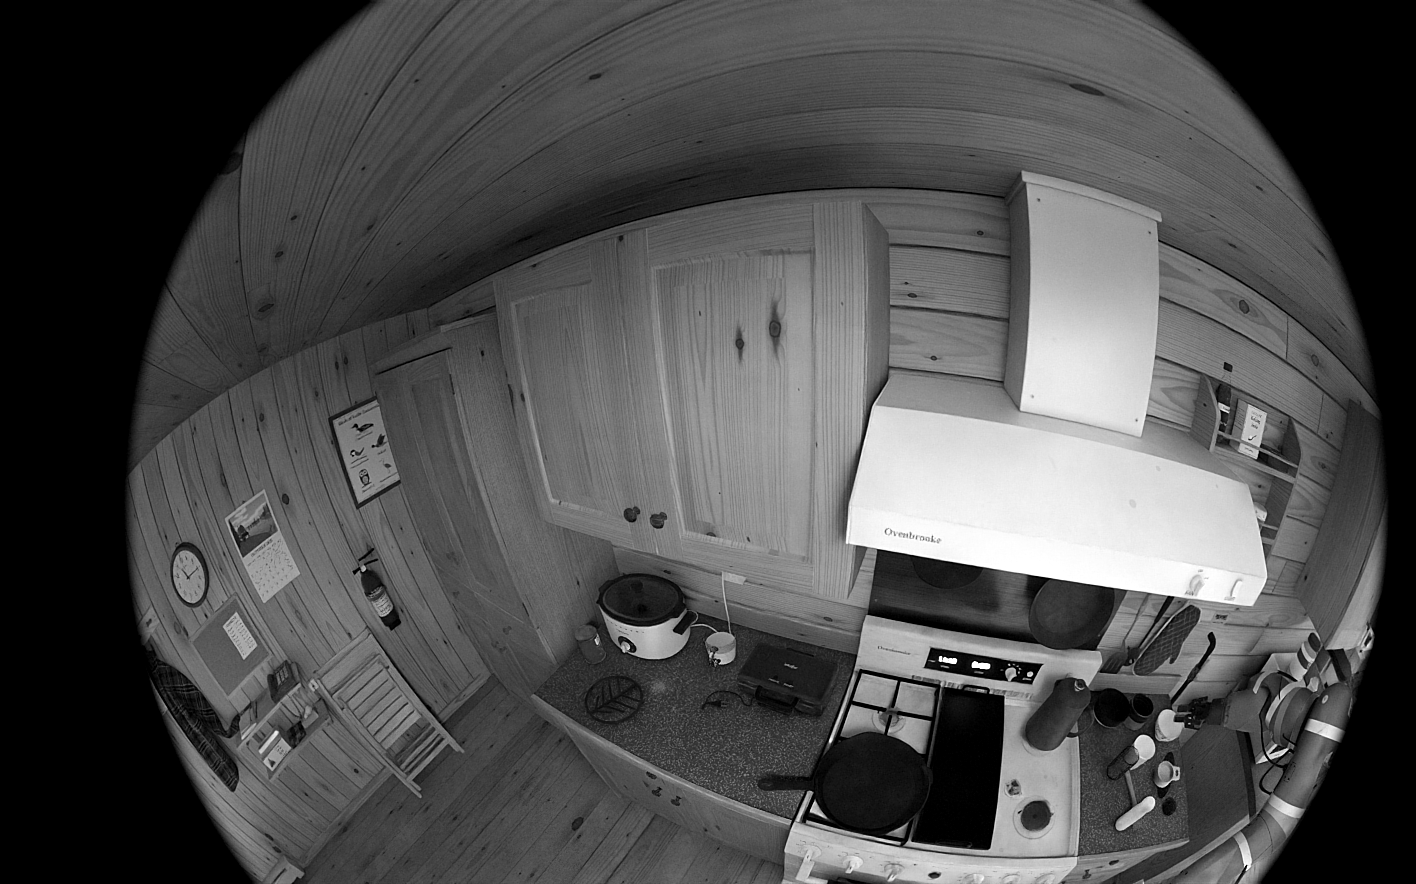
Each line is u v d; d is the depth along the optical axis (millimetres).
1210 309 403
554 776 1591
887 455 549
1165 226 333
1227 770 430
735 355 637
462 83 134
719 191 718
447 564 1393
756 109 332
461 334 794
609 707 1055
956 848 633
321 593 1088
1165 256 423
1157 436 510
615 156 435
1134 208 319
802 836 729
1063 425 531
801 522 734
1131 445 460
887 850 659
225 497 551
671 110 315
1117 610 807
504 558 1053
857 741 890
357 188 196
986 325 710
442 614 1811
